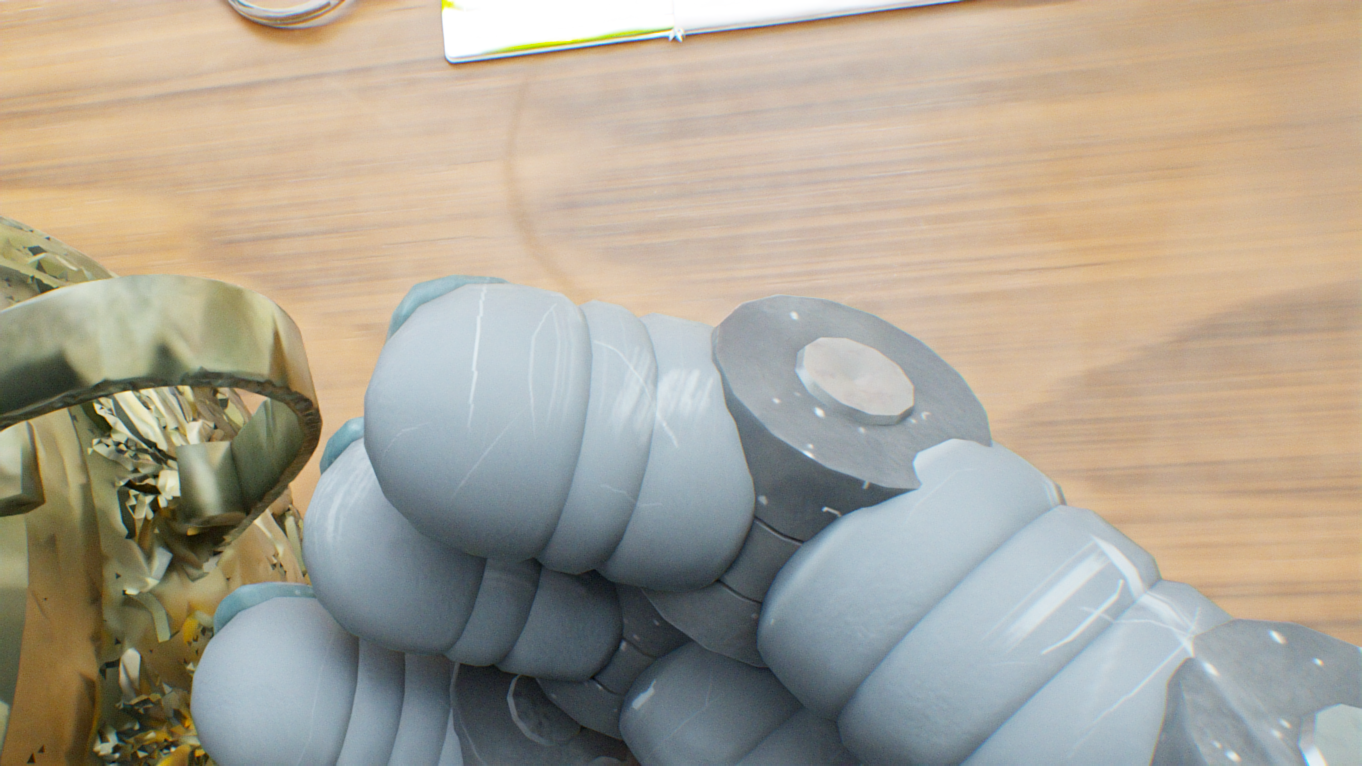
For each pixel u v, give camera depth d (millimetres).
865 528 50
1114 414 141
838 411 53
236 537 101
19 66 192
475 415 52
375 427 55
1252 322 141
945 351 147
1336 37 148
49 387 65
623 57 169
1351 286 139
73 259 117
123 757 91
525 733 77
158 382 67
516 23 171
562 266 162
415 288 60
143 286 68
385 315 165
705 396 53
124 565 94
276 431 89
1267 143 146
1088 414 142
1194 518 136
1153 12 154
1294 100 147
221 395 119
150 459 100
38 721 83
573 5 170
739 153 161
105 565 93
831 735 63
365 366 164
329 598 69
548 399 52
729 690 65
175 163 180
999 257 149
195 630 99
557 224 164
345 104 176
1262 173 145
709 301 156
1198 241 145
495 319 54
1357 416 135
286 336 76
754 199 158
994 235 150
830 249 154
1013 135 153
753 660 59
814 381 54
